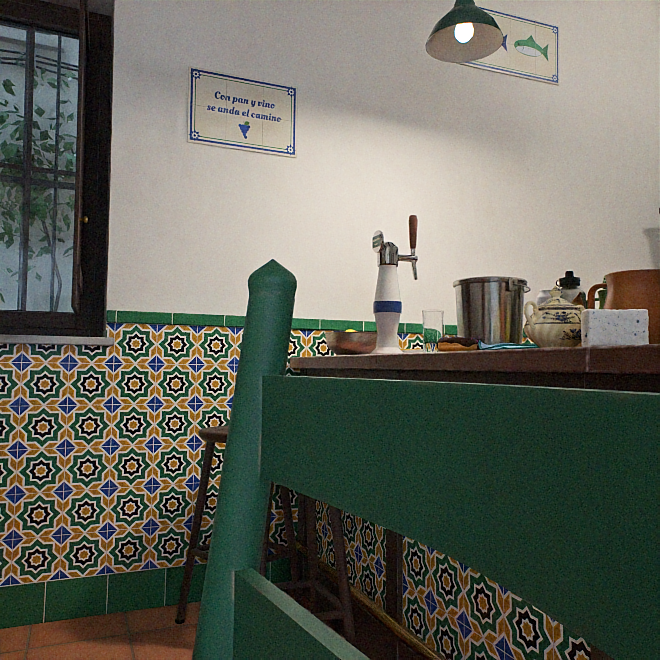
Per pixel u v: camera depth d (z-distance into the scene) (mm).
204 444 2407
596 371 1044
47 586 2183
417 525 222
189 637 2060
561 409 154
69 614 2204
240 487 345
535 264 3055
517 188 3038
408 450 228
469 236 2922
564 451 152
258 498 348
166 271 2398
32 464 2186
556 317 1230
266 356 354
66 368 2242
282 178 2593
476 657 1424
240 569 340
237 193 2519
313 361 2279
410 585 1705
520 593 169
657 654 123
